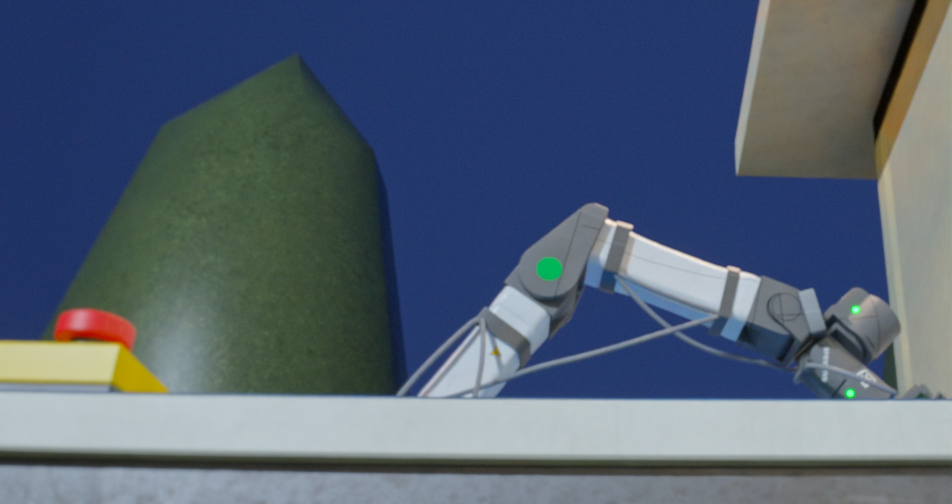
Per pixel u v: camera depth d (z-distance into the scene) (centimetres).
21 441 46.4
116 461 47.2
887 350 1032.3
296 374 765.5
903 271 312.8
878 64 333.9
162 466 47.2
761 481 47.8
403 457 47.0
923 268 291.7
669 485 47.6
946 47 274.7
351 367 807.0
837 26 318.1
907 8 311.2
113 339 59.6
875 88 344.6
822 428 48.0
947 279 269.5
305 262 819.6
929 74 290.0
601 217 119.2
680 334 118.2
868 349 119.4
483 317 112.9
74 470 46.9
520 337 112.9
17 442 46.4
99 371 56.0
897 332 121.8
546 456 47.1
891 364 1015.9
